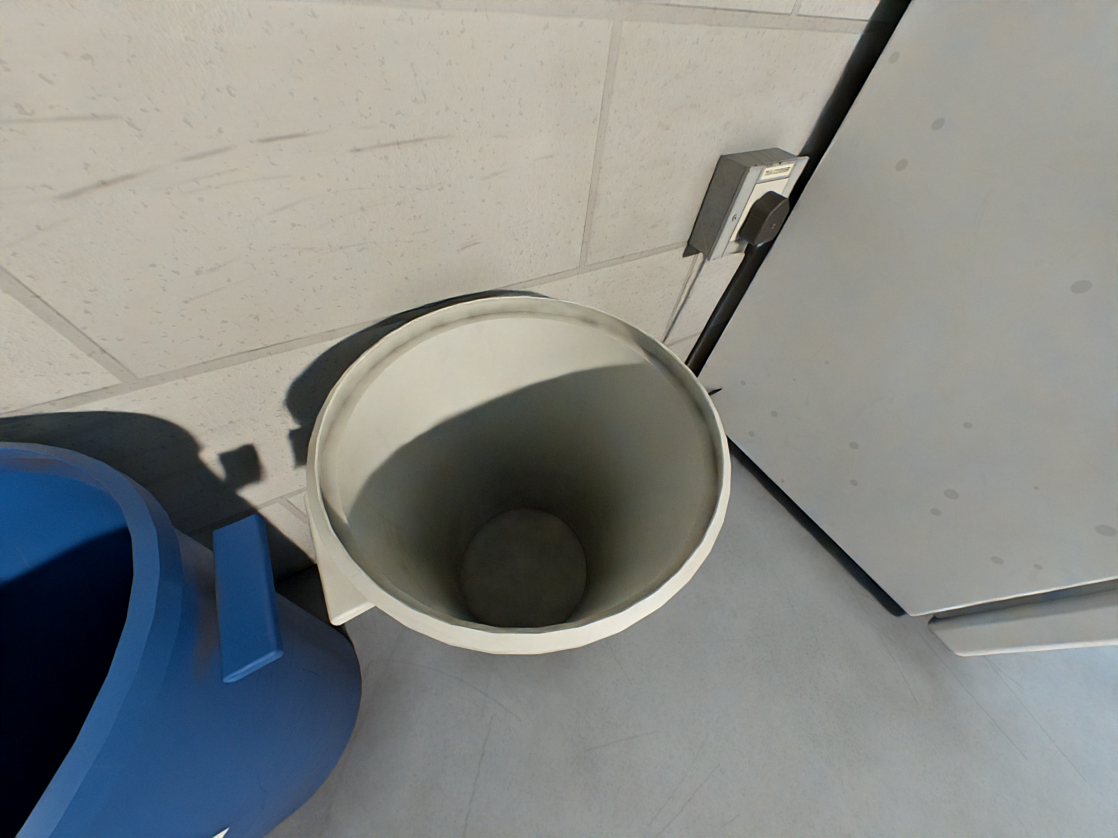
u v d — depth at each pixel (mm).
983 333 386
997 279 364
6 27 151
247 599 224
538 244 361
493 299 337
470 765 448
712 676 526
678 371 317
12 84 161
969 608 503
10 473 222
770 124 408
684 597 588
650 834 426
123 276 222
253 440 352
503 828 419
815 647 561
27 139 172
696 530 236
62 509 254
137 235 213
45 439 262
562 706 490
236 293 259
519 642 175
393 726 463
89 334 234
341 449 252
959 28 329
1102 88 284
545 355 390
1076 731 525
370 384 287
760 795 455
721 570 620
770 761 475
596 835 422
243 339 283
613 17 258
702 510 246
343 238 269
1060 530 392
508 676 505
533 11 234
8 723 303
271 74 196
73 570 299
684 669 528
